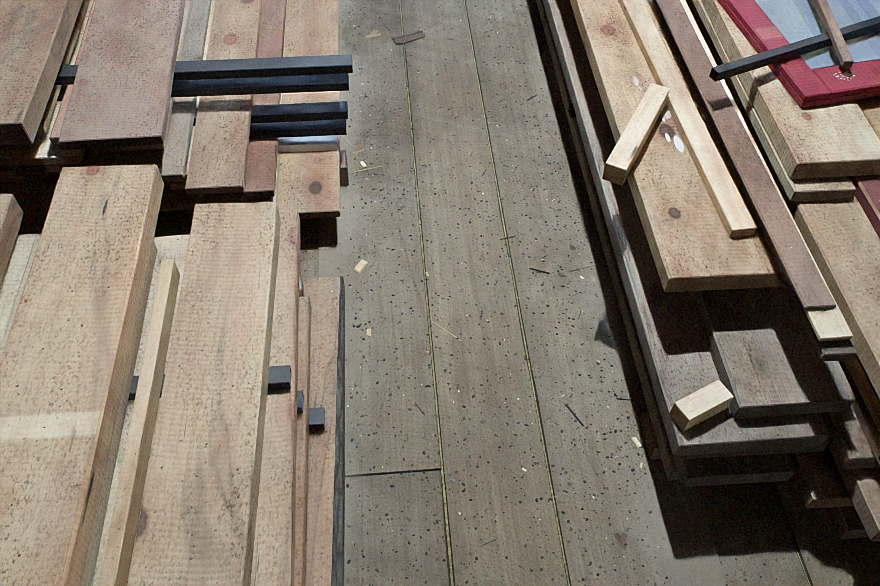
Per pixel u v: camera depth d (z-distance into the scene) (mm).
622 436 1473
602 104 1728
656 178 1388
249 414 1093
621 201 1547
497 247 1759
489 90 2100
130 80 1555
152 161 1593
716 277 1255
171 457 1053
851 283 1245
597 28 1663
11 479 980
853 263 1271
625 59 1598
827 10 1485
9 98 1439
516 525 1366
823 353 1143
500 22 2291
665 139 1451
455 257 1739
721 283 1269
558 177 1898
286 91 1663
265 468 1118
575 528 1364
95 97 1522
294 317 1283
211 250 1277
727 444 1233
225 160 1598
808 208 1345
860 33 1490
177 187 1678
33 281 1171
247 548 989
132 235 1228
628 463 1440
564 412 1502
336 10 2137
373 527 1361
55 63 1553
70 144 1452
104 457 1037
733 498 1401
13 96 1442
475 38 2242
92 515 990
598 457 1446
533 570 1319
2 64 1499
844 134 1366
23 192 1647
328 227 1785
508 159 1936
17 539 934
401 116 2032
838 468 1281
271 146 1743
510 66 2164
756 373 1260
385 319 1634
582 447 1458
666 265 1266
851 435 1237
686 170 1401
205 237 1294
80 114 1491
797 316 1330
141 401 1114
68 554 924
